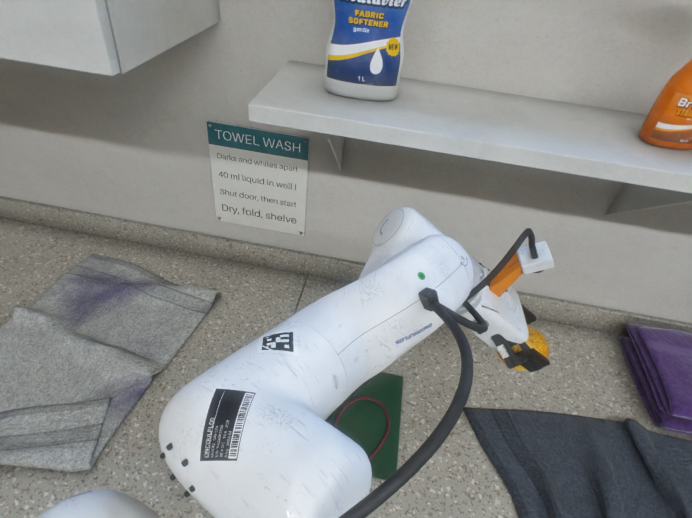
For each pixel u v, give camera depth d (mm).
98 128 917
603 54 680
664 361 849
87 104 886
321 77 708
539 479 708
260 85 801
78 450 672
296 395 300
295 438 257
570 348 954
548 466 739
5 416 710
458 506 681
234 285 1004
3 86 893
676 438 802
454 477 715
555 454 757
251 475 245
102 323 879
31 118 929
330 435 267
